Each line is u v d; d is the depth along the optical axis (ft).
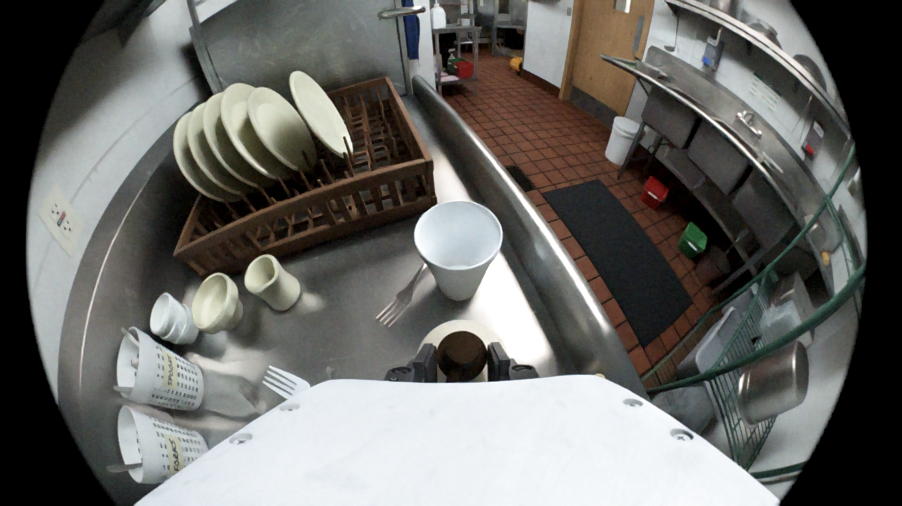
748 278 3.010
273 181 1.471
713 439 1.319
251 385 0.817
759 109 1.841
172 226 1.087
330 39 1.718
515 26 9.305
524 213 1.046
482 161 1.294
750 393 0.770
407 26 5.727
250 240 1.075
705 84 3.010
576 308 0.799
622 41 5.014
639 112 5.666
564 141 6.855
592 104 7.684
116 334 0.422
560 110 8.286
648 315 3.546
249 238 1.063
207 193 1.107
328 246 1.269
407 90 2.429
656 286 3.857
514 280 1.103
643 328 3.424
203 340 0.922
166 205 1.033
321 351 0.936
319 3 1.384
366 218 1.260
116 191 0.586
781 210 1.467
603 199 5.288
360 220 1.256
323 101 1.596
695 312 3.402
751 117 2.076
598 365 0.698
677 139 3.481
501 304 1.039
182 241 0.955
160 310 0.783
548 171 5.959
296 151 1.523
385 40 1.920
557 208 5.150
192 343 0.901
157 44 0.619
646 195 5.027
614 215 4.978
